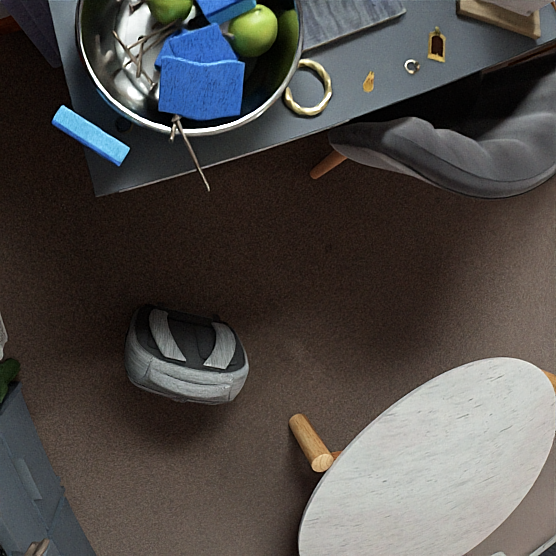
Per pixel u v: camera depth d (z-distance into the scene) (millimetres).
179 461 1090
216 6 555
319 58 627
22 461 858
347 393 1134
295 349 1178
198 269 1242
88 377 1163
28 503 798
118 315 1211
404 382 1133
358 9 629
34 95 1365
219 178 1304
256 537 997
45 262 1247
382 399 1122
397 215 1267
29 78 1377
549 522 819
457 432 852
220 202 1287
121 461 1090
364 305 1204
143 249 1257
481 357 1134
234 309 1212
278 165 1311
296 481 1057
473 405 870
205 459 1090
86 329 1200
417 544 740
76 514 1030
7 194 1294
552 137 601
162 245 1260
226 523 1019
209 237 1264
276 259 1246
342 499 821
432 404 883
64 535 848
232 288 1227
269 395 1143
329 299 1212
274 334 1191
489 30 637
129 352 891
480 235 1241
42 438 1107
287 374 1158
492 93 865
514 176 578
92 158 597
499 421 846
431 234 1249
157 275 1239
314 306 1209
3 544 606
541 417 829
